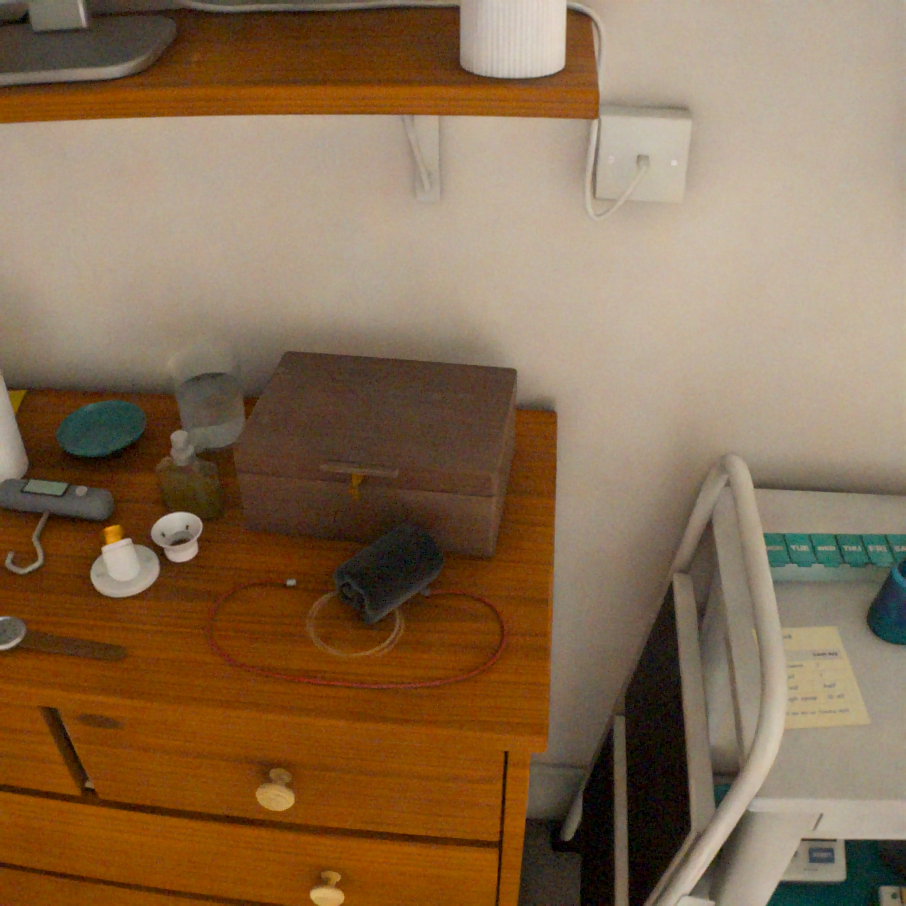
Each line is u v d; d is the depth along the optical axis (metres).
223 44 0.781
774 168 0.937
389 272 1.061
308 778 0.885
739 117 0.910
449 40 0.766
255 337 1.132
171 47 0.784
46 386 1.210
